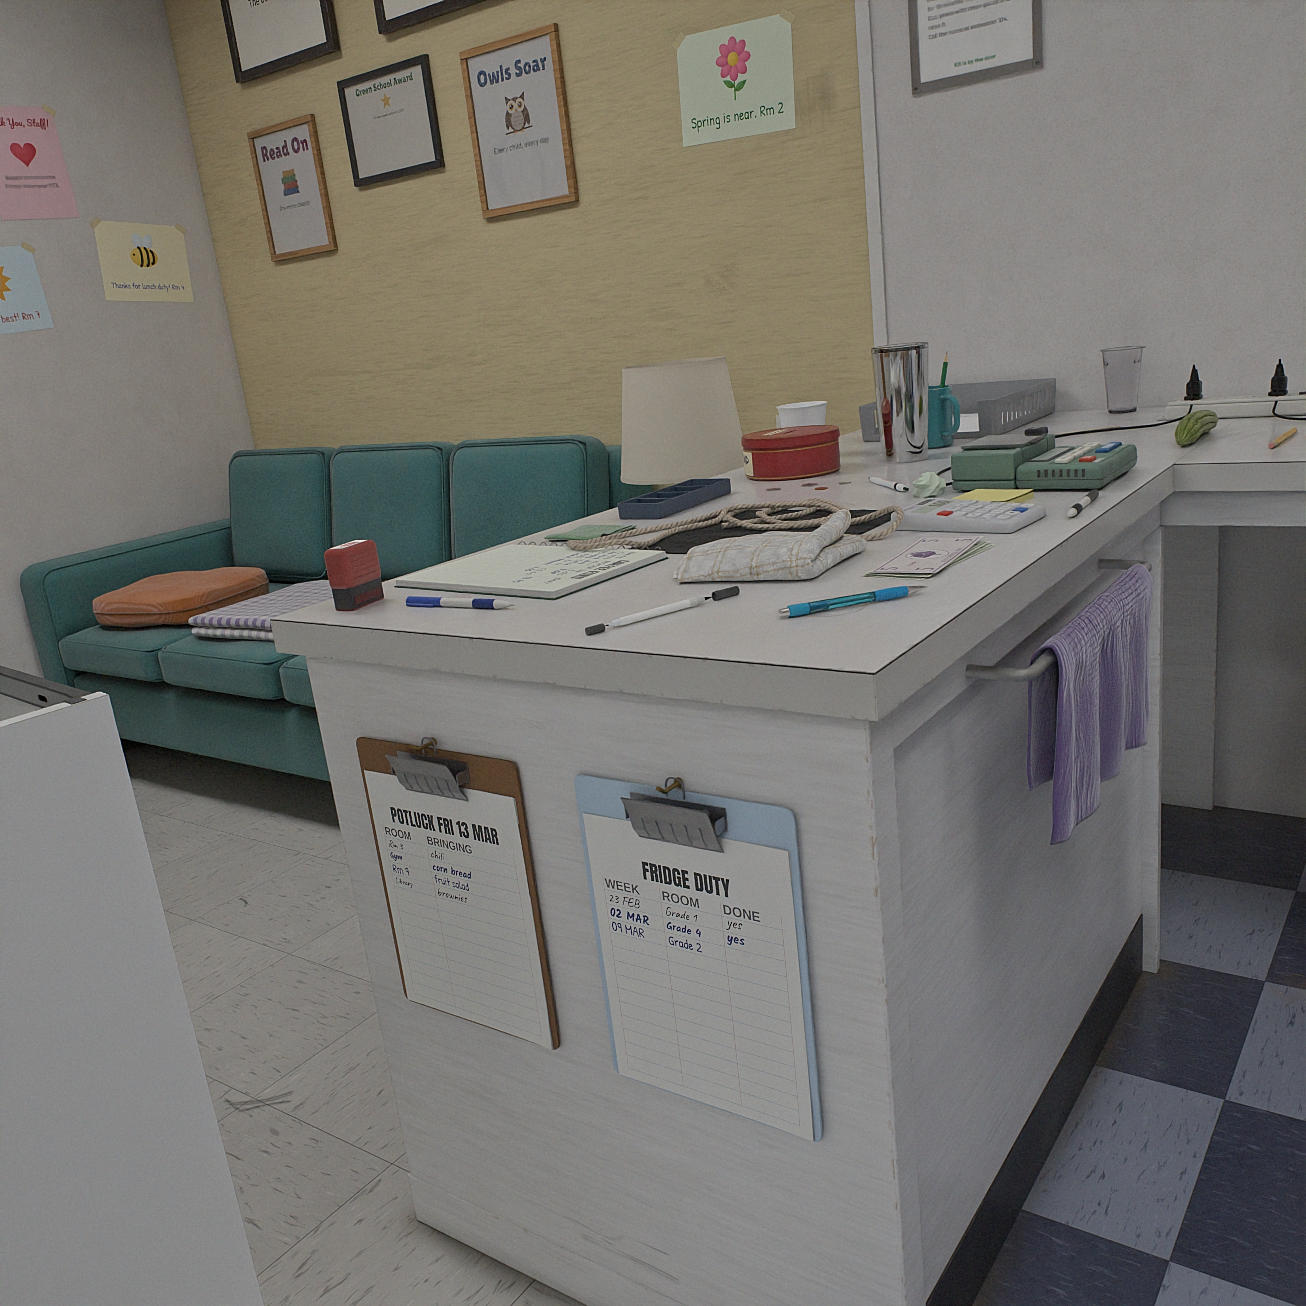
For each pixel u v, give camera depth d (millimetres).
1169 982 1775
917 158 2291
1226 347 2079
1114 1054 1627
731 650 935
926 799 1049
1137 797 1705
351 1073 1782
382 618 1185
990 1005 1236
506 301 2982
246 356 3634
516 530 2789
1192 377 1929
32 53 3103
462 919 1223
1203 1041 1633
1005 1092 1300
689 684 943
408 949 1293
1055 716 1121
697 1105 1112
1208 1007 1705
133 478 3419
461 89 2870
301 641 1224
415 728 1190
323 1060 1823
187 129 3475
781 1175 1074
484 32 2783
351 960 2113
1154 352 2149
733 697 921
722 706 955
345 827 1311
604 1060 1171
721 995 1039
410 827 1229
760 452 1794
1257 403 1876
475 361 3100
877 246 2382
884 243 2378
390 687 1194
